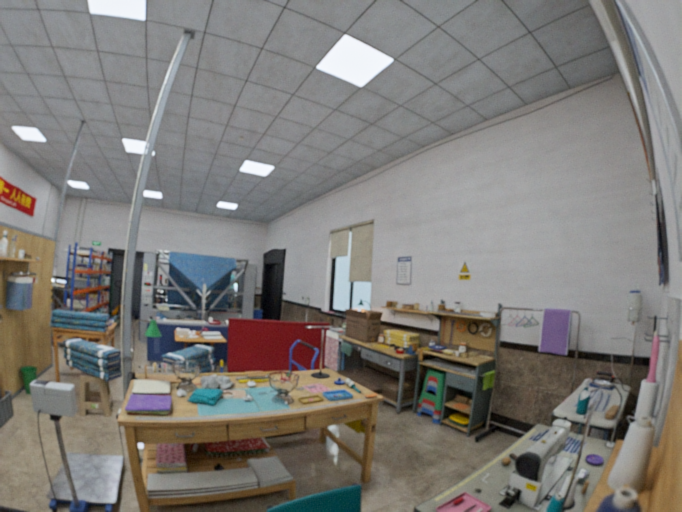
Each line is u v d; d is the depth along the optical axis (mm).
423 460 2289
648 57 200
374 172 5501
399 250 4692
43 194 5684
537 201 2750
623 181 1912
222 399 1753
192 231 9870
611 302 1971
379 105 3379
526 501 773
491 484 960
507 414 2694
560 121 2475
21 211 4609
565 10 1421
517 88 2593
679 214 313
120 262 8657
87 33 1744
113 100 2979
